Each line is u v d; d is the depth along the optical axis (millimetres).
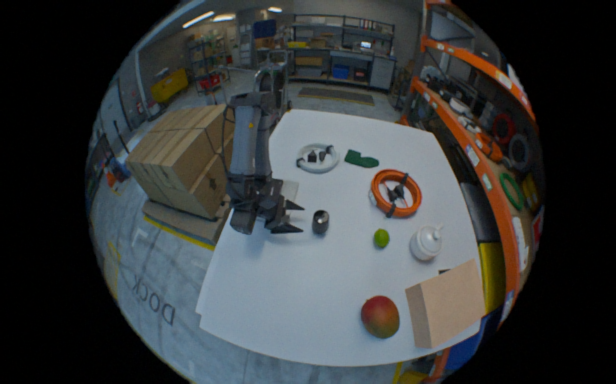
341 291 488
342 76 3380
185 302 916
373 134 1032
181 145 959
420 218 660
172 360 441
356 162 833
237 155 405
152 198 1330
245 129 393
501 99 846
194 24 2877
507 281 290
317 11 2606
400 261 547
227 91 3514
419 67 1374
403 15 2223
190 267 1114
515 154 586
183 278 1041
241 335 374
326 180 776
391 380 583
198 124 1126
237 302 444
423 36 1069
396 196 690
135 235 1176
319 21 2825
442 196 738
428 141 1044
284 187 725
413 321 393
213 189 1256
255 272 516
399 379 557
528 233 331
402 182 758
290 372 692
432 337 284
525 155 469
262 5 3204
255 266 529
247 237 593
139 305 709
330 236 611
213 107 1311
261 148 508
